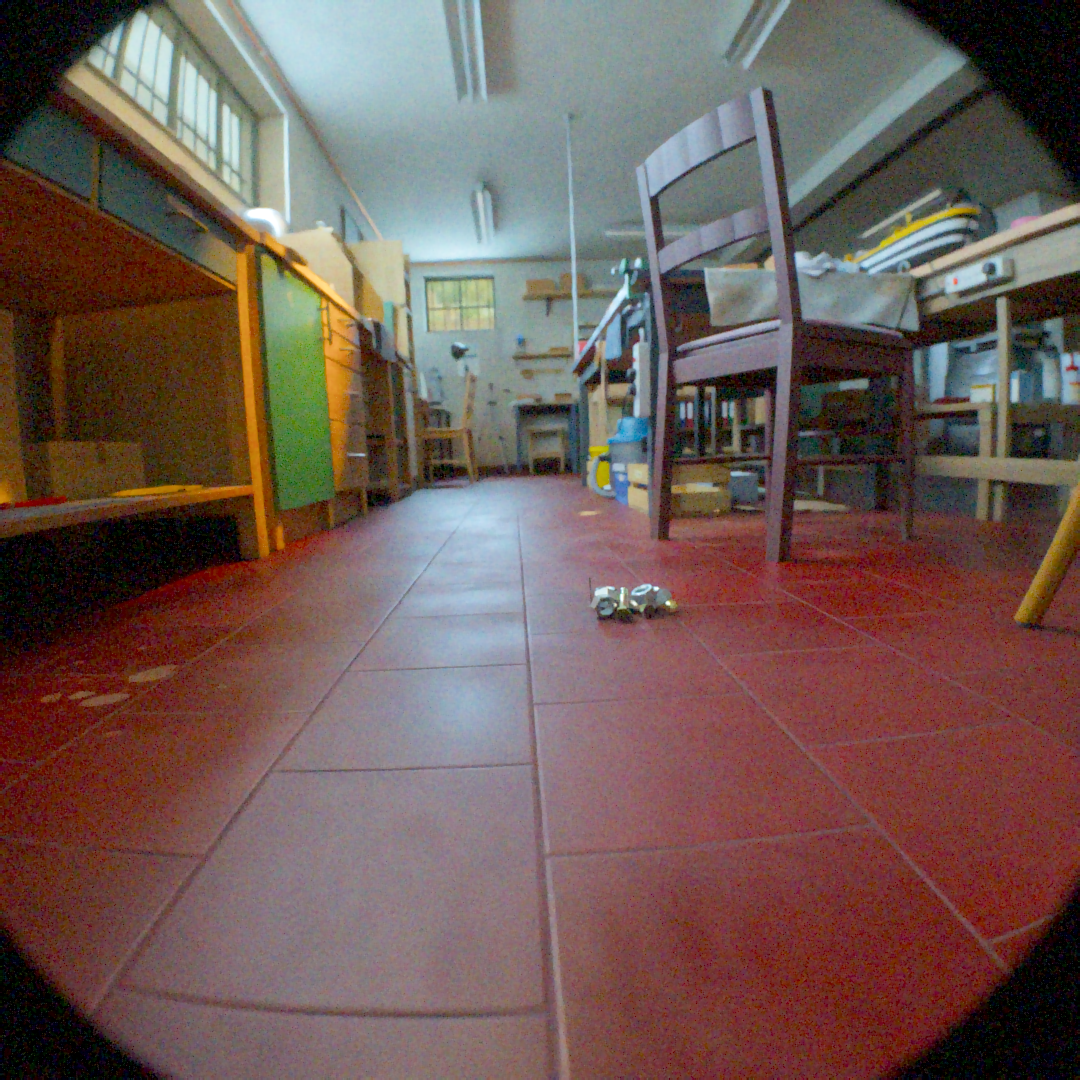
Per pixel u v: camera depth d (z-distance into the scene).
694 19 2.482
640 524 1.704
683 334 2.498
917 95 2.741
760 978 0.222
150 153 0.854
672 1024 0.204
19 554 1.248
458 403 6.386
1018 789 0.327
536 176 4.253
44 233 0.808
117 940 0.242
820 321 1.070
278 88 2.811
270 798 0.374
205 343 1.389
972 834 0.294
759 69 2.876
